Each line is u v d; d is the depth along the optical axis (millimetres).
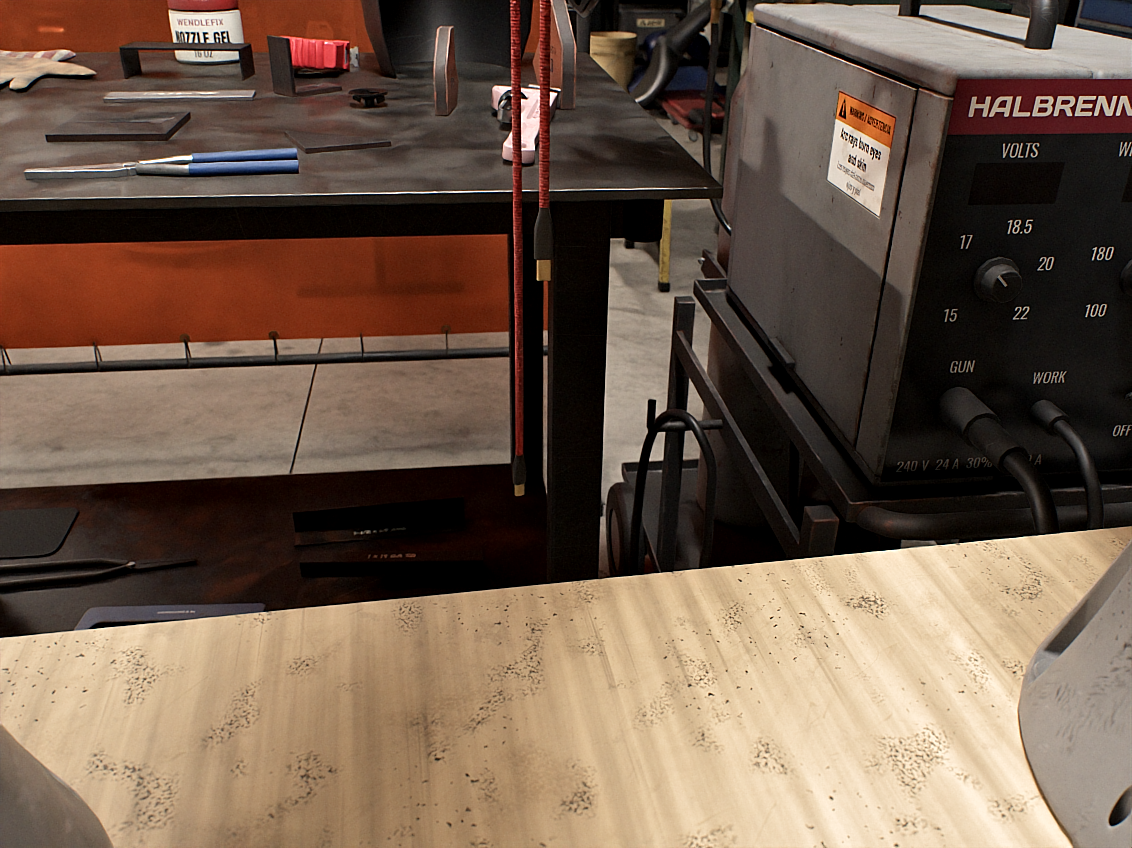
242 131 924
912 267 802
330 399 2401
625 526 1631
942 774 390
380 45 1189
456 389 2461
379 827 363
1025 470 752
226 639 453
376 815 368
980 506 884
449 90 1003
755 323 1216
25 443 2185
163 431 2244
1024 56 797
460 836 360
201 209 810
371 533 1464
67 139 873
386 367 2568
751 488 1054
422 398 2414
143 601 1320
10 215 793
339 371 2542
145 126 906
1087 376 868
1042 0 826
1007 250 800
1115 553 526
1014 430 885
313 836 359
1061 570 511
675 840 360
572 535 1005
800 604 483
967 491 919
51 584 1348
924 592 493
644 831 364
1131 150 773
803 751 399
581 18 1774
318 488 1578
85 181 757
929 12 1110
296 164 785
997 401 868
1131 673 352
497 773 386
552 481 974
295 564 1398
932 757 398
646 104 5472
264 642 451
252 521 1492
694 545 1649
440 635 458
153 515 1501
